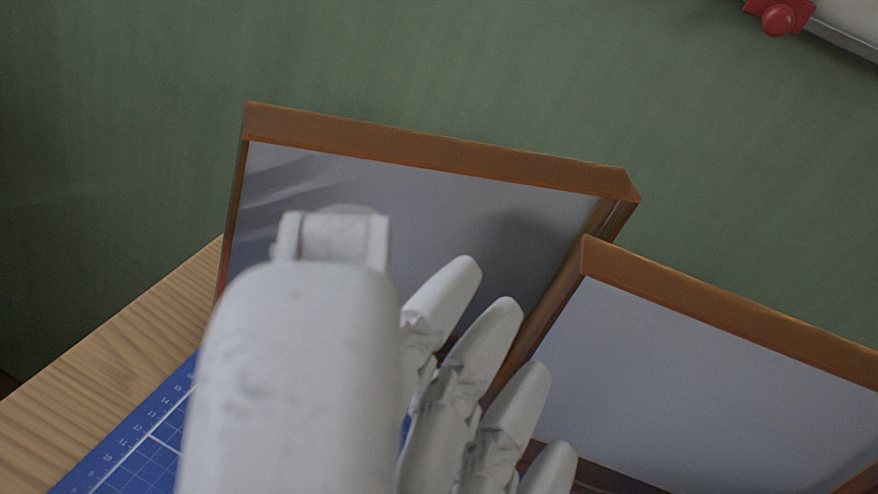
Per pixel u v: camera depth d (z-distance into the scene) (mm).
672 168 469
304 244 85
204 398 58
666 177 474
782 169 440
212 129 625
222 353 60
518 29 462
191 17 569
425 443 151
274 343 60
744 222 468
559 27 450
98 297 852
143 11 586
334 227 87
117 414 348
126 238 765
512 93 488
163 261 760
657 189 481
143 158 684
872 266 449
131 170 701
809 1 376
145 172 694
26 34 659
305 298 64
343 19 512
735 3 402
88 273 833
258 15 541
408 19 491
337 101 553
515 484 173
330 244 85
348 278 67
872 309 464
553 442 194
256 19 544
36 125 725
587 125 478
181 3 565
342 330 61
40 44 659
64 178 754
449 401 163
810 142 425
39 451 323
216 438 55
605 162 486
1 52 687
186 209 698
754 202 458
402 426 396
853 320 473
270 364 59
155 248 753
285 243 84
